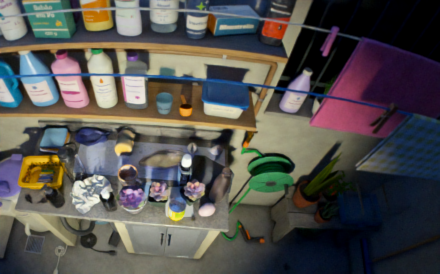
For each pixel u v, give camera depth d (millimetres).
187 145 1426
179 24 737
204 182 1323
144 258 2012
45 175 1336
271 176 1472
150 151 1410
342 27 3048
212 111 965
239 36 712
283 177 1466
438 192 1129
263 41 689
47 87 950
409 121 366
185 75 1077
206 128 1381
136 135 1458
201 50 694
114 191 1310
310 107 1213
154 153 1404
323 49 509
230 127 983
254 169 1618
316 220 1630
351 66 516
